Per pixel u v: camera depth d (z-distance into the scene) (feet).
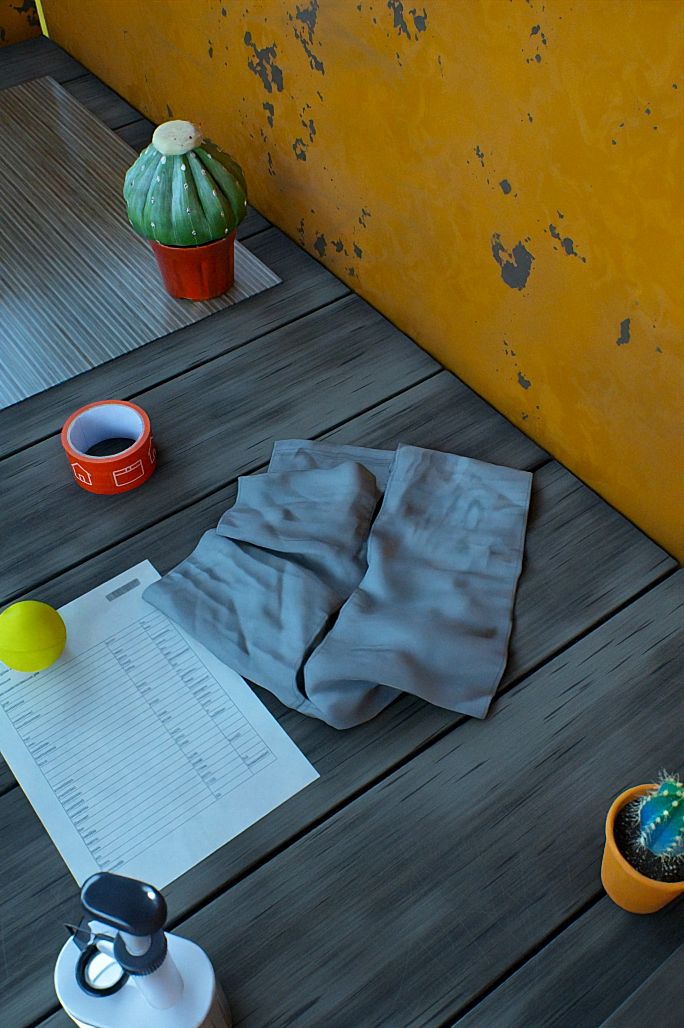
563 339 3.266
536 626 3.143
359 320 4.112
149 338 4.046
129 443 3.682
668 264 2.745
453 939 2.543
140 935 1.708
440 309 3.780
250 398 3.825
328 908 2.597
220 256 4.057
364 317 4.124
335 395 3.829
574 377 3.312
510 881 2.634
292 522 3.326
